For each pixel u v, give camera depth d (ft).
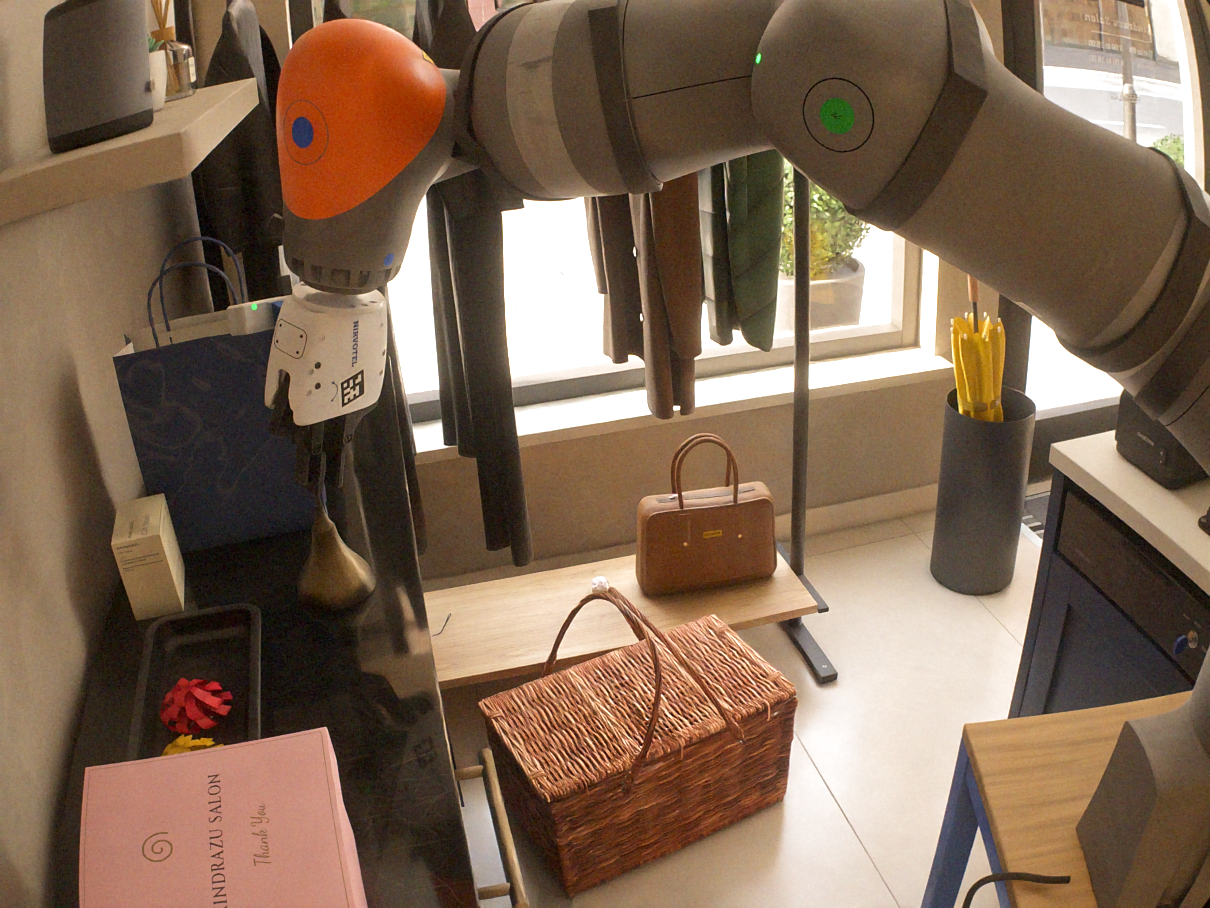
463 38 4.469
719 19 1.895
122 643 2.775
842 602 7.744
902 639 7.248
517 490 5.408
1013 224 1.545
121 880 1.553
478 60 2.012
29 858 1.844
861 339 8.343
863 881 5.248
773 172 5.109
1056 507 4.593
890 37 1.470
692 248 5.228
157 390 3.000
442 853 2.039
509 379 5.123
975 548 7.465
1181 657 3.684
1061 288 1.621
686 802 5.470
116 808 1.731
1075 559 4.477
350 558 2.952
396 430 4.022
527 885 5.449
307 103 2.218
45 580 2.505
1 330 2.386
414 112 2.280
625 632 6.623
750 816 5.823
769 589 6.942
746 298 5.480
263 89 5.352
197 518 3.215
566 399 7.926
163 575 2.857
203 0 5.804
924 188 1.528
